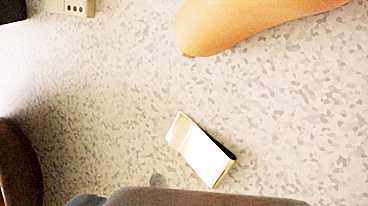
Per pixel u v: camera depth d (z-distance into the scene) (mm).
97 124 283
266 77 199
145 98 251
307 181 197
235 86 211
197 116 229
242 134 214
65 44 287
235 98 212
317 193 195
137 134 261
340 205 189
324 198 193
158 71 240
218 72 215
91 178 298
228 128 218
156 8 232
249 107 208
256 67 201
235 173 221
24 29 314
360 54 171
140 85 251
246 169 216
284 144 200
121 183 279
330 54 179
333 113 183
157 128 249
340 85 179
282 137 200
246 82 206
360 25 169
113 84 265
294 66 190
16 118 345
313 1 135
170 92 238
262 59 199
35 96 322
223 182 227
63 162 316
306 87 188
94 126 285
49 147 324
